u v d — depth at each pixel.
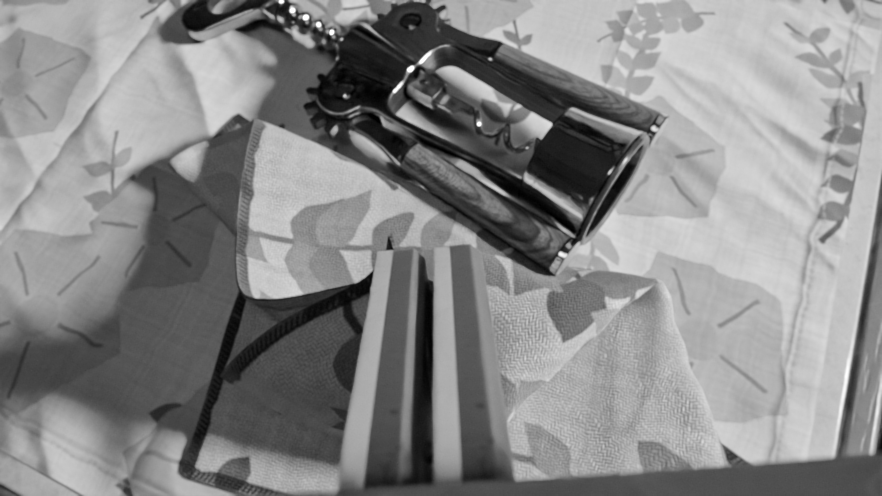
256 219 0.179
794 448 0.169
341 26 0.236
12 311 0.197
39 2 0.250
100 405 0.184
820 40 0.222
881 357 0.179
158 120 0.223
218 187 0.197
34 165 0.219
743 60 0.220
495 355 0.081
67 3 0.249
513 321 0.163
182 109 0.225
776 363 0.178
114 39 0.240
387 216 0.186
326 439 0.173
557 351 0.160
